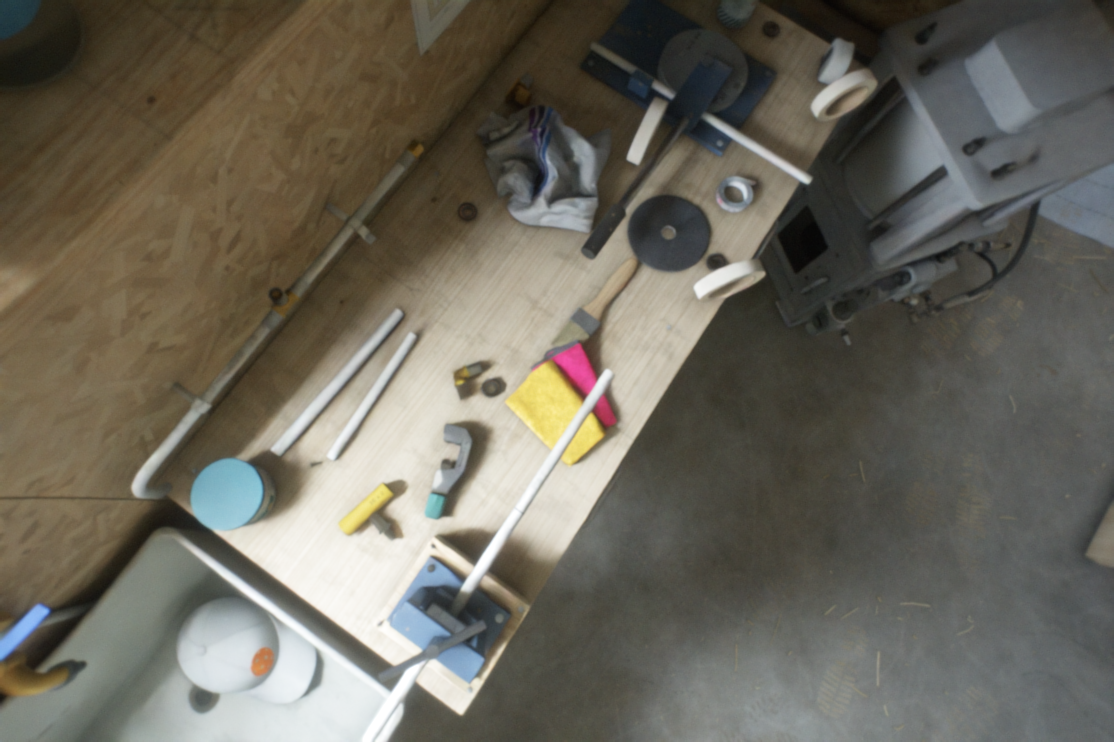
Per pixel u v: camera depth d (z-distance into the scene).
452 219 1.084
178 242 0.692
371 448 0.985
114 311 0.666
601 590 1.817
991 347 2.070
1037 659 1.851
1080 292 2.135
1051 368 2.065
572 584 1.816
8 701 0.916
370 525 0.959
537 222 1.075
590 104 1.152
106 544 0.933
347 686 1.202
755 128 1.162
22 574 0.806
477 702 1.729
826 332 2.044
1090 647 1.870
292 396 0.996
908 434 1.983
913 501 1.934
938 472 1.960
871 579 1.872
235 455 0.970
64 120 0.347
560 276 1.072
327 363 1.012
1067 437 2.013
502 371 1.027
